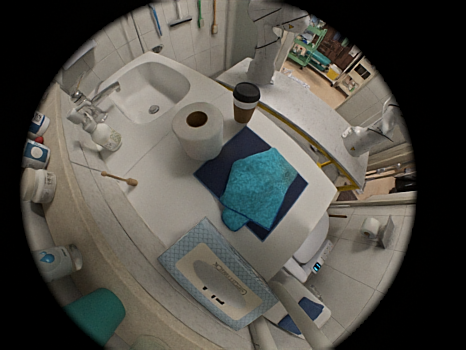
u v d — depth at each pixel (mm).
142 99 495
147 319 102
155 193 287
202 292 173
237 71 537
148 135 312
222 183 288
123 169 296
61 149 141
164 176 294
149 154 303
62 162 134
